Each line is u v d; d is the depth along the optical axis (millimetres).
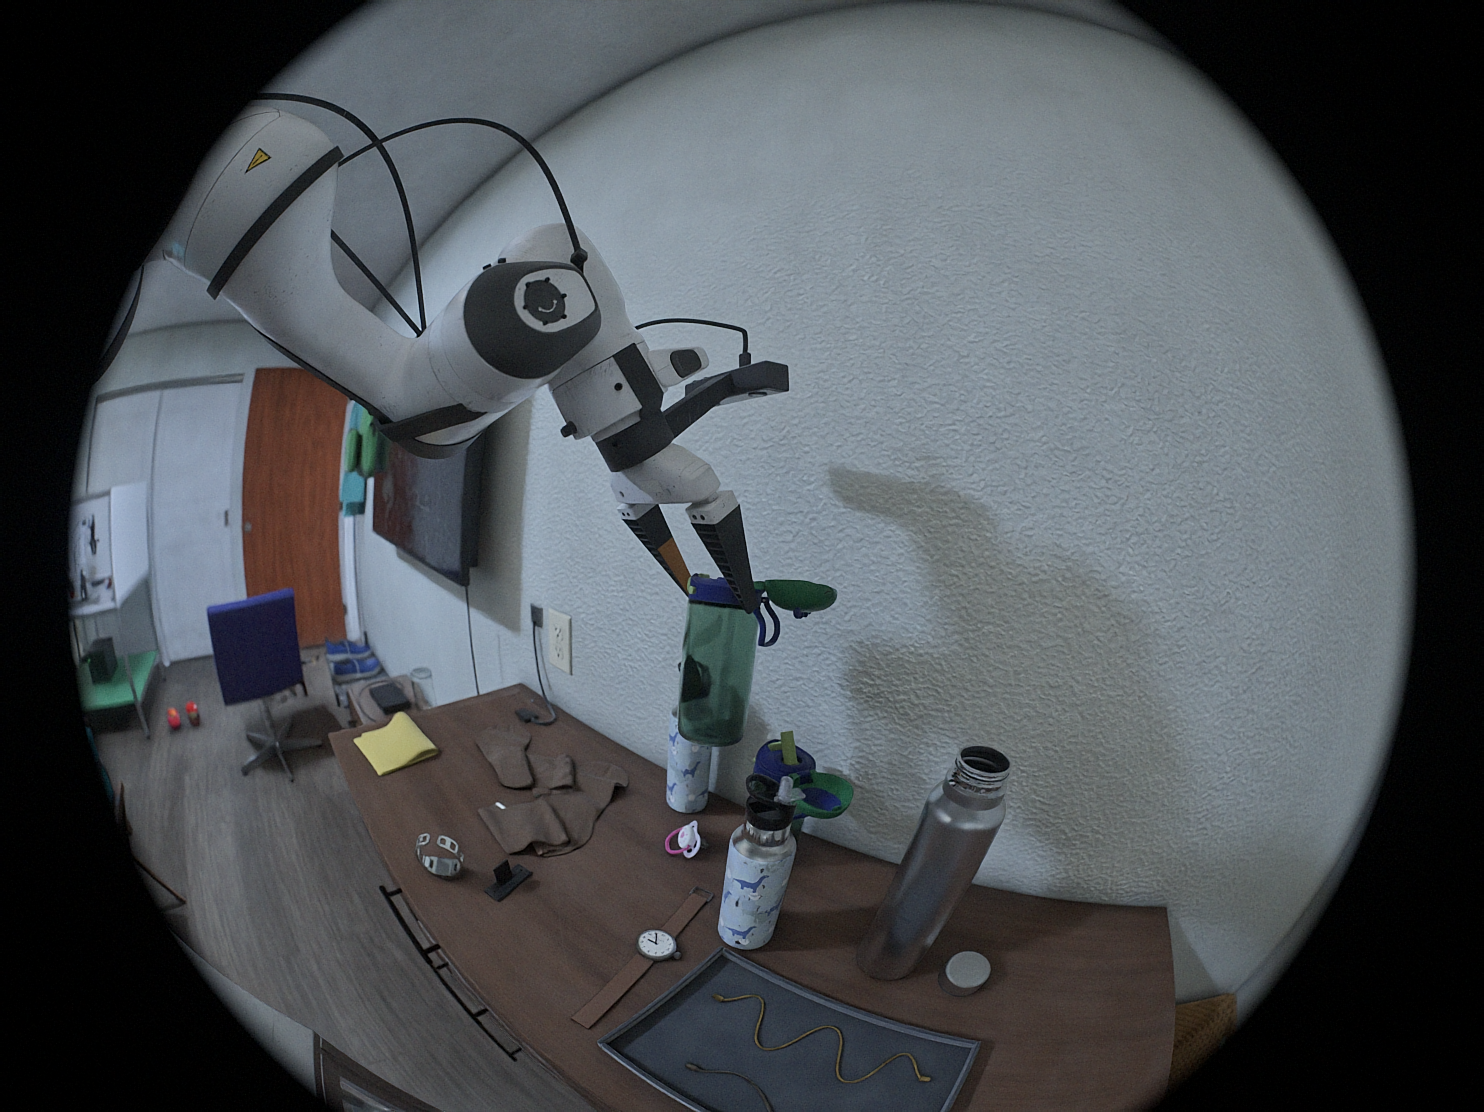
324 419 2093
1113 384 340
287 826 836
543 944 322
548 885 412
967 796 283
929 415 461
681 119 584
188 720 824
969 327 421
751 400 575
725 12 397
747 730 625
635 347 314
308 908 579
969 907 410
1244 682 258
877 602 515
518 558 888
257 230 60
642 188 645
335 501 2322
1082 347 353
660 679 701
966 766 291
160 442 792
